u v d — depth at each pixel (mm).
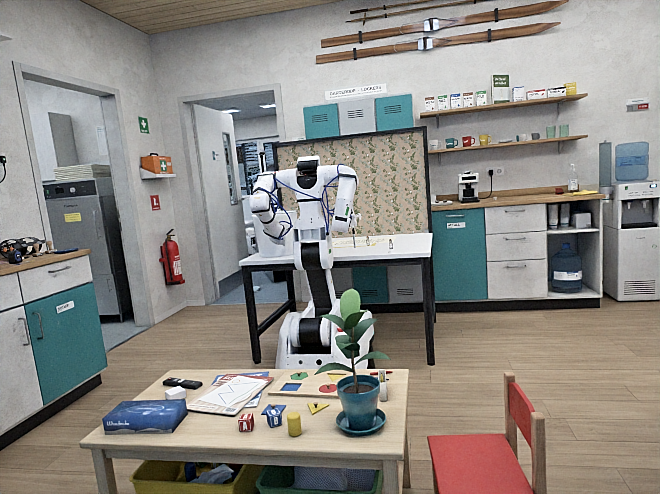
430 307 2772
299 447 1282
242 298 4993
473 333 3314
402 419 1379
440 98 3869
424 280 2753
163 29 4362
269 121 10463
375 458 1230
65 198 4259
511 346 3016
